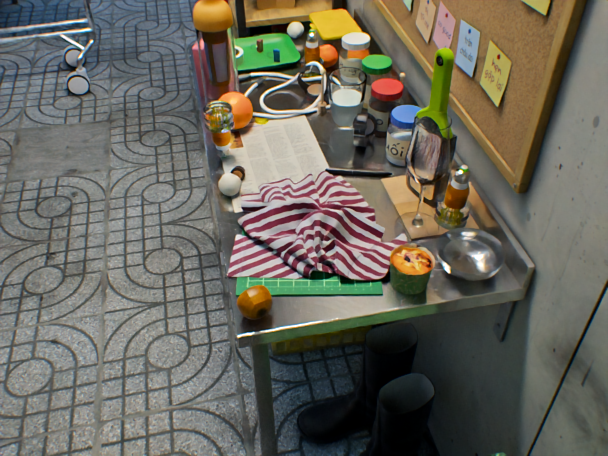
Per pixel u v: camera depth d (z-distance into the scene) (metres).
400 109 1.219
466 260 1.050
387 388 1.399
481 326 1.217
